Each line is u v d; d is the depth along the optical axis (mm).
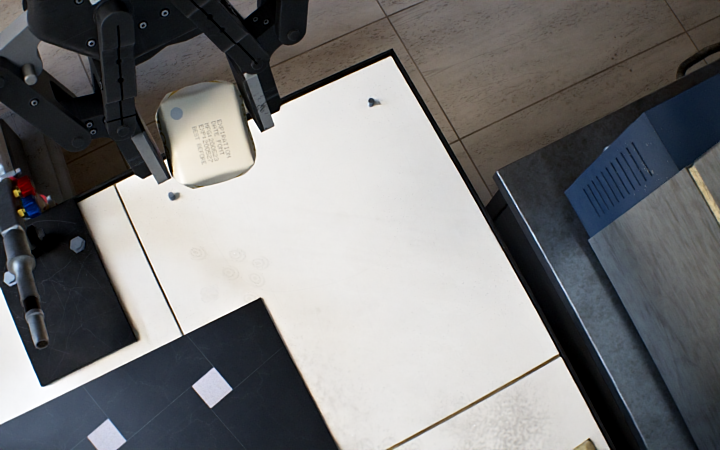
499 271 752
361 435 707
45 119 296
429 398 719
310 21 1670
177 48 1639
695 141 558
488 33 1686
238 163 351
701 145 557
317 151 772
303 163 768
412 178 770
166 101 342
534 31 1694
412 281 745
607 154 642
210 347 717
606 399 771
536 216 768
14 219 649
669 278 632
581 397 726
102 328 710
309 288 738
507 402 721
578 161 785
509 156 1617
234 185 759
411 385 721
